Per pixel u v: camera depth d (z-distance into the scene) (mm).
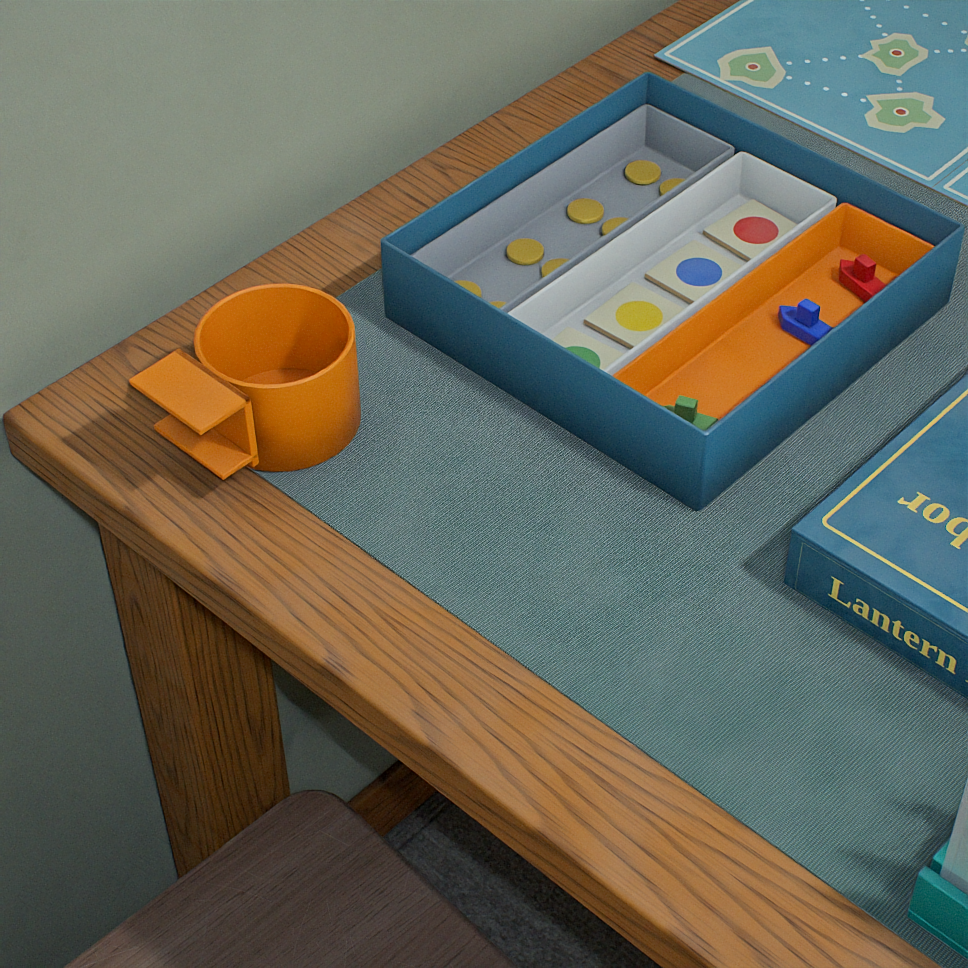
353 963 1170
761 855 877
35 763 1328
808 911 855
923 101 1313
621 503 1040
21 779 1325
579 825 890
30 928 1427
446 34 1267
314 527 1031
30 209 1067
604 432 1055
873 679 949
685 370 1107
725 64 1349
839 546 956
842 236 1183
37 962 1457
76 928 1474
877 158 1265
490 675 955
